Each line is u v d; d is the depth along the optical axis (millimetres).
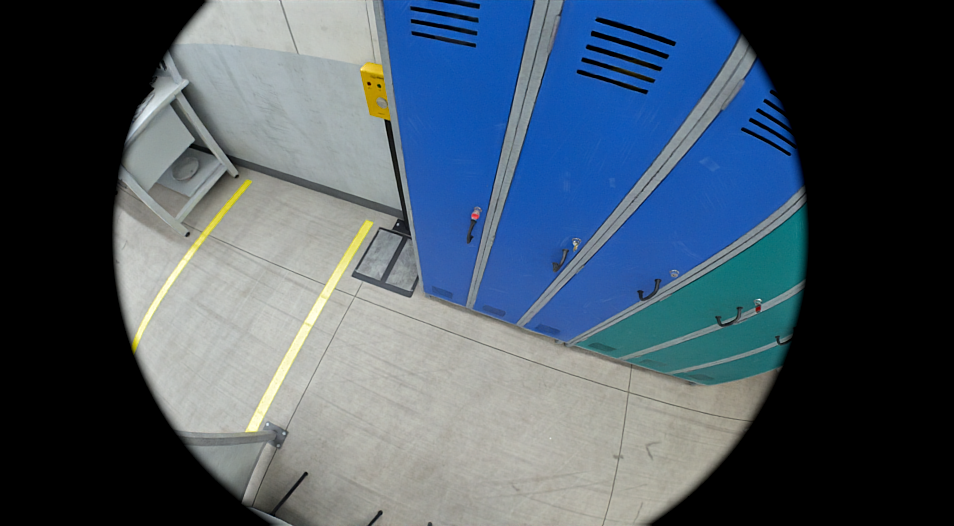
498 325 1825
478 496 1369
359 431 1494
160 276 1835
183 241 1985
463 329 1802
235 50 1311
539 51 473
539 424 1557
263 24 1144
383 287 1907
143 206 2117
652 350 1361
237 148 2131
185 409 1439
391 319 1809
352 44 1122
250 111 1694
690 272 799
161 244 1959
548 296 1239
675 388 1665
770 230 576
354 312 1818
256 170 2328
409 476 1401
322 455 1419
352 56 1170
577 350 1770
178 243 1974
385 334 1762
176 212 2106
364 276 1932
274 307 1799
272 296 1834
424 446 1478
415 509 1323
